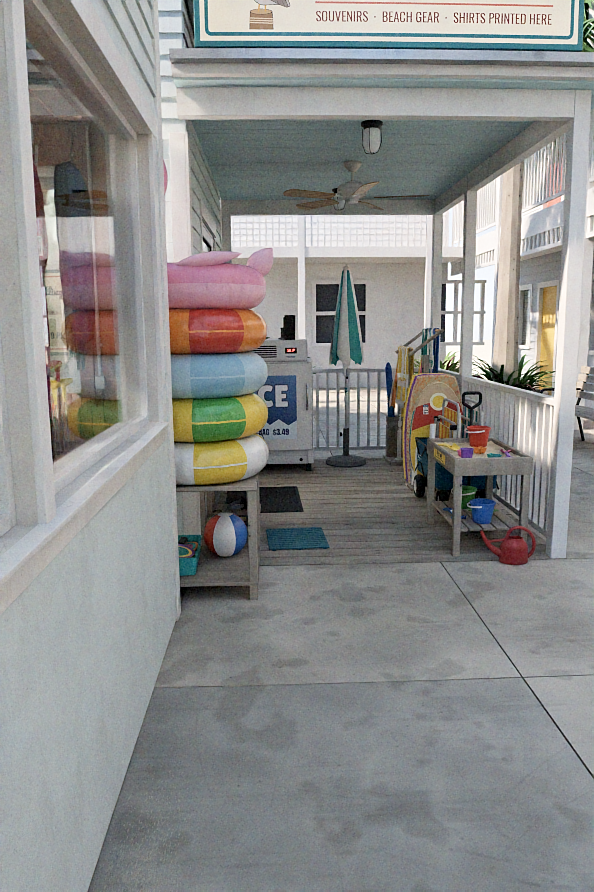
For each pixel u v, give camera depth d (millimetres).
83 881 1622
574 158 3677
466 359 5930
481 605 3403
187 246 4000
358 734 2334
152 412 2898
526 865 1746
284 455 6547
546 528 4222
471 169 5507
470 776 2104
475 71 3439
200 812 1958
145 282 2806
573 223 3736
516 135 4512
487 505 4157
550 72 3452
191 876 1724
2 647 1167
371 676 2722
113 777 1959
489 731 2340
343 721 2412
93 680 1780
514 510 4758
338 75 3442
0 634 1166
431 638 3048
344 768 2152
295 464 6936
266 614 3323
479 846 1815
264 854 1797
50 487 1421
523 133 4400
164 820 1926
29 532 1339
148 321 2833
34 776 1313
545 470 4266
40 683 1371
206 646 2993
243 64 3395
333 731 2353
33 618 1347
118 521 2091
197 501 4264
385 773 2125
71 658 1568
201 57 3318
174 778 2110
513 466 4028
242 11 3333
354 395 13773
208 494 4610
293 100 3583
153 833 1876
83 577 1690
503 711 2461
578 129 3652
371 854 1793
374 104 3601
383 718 2428
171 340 3210
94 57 1928
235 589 3645
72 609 1581
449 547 4297
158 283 2812
